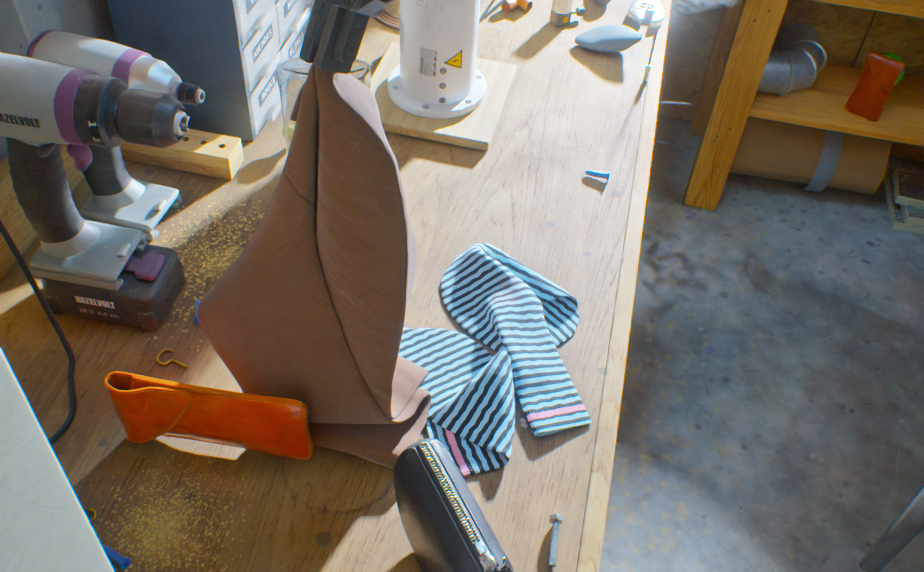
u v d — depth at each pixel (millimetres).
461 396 831
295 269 685
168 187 999
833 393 2022
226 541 741
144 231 962
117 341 874
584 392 863
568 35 1289
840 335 2140
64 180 812
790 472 1876
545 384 858
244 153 1074
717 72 2448
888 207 2460
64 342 839
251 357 752
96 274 844
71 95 712
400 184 640
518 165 1087
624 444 1900
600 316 930
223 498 767
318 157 625
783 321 2161
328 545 743
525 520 768
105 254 860
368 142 615
